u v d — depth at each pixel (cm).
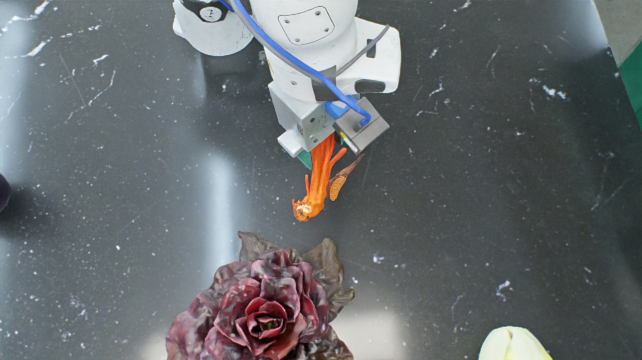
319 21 36.4
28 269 80.5
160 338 77.1
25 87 92.0
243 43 95.0
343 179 71.7
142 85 92.5
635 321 79.1
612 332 78.5
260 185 86.0
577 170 87.9
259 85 92.9
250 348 67.3
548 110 92.0
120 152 87.8
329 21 36.8
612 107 92.4
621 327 78.8
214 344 66.6
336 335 74.8
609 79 94.4
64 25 96.8
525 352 67.3
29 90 91.8
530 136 90.1
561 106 92.3
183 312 75.8
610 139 90.1
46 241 82.1
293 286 69.2
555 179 87.3
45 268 80.6
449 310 79.2
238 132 89.5
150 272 80.6
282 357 70.6
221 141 88.8
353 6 38.2
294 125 53.6
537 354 67.2
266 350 69.5
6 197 76.5
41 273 80.3
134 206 84.4
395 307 79.2
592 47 96.9
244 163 87.4
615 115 91.8
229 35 91.5
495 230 83.9
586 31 98.1
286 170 87.1
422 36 97.3
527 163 88.2
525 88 93.5
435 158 88.3
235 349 67.4
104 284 79.8
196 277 80.4
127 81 92.8
